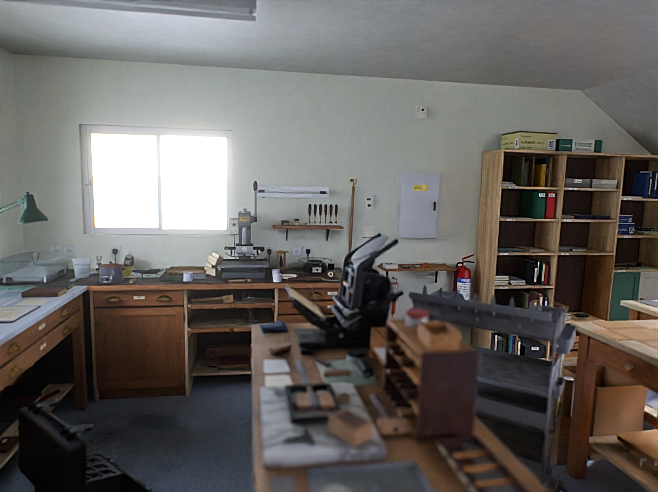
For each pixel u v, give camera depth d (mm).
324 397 1480
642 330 2440
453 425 1329
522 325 2048
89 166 3777
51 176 3689
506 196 4344
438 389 1307
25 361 2387
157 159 3857
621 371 2275
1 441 2423
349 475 1153
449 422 1326
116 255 3840
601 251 4316
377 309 2050
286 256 4086
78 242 3787
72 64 3610
